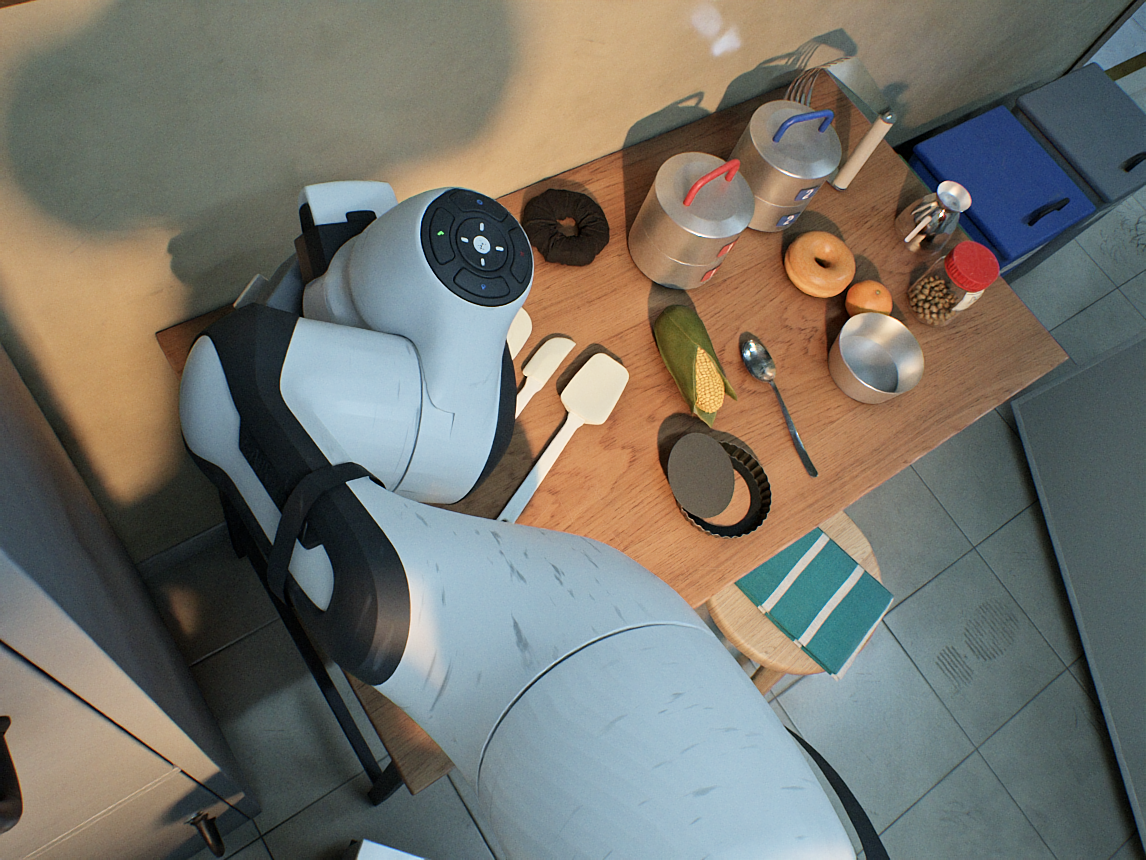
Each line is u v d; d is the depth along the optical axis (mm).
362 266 542
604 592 349
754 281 1247
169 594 1638
